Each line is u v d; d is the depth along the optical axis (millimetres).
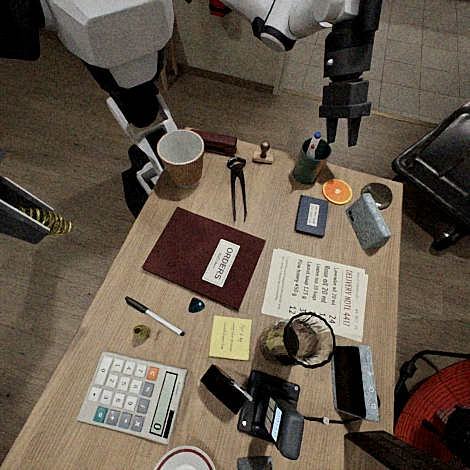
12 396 1220
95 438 433
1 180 249
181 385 445
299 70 2302
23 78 2107
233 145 655
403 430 1128
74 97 2048
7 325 1344
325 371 488
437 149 1581
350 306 538
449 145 1598
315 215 611
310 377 482
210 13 1622
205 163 679
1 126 1892
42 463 418
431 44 2529
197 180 628
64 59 2227
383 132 2027
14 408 1201
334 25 480
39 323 1353
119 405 436
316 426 451
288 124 2021
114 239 1565
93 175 1750
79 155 1815
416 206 1752
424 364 1347
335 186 658
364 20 434
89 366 475
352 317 529
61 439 431
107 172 1765
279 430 322
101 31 550
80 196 1679
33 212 273
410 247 1623
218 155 692
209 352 485
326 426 452
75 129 1912
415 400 1141
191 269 543
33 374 1258
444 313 1460
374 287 559
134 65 676
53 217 287
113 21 547
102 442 431
